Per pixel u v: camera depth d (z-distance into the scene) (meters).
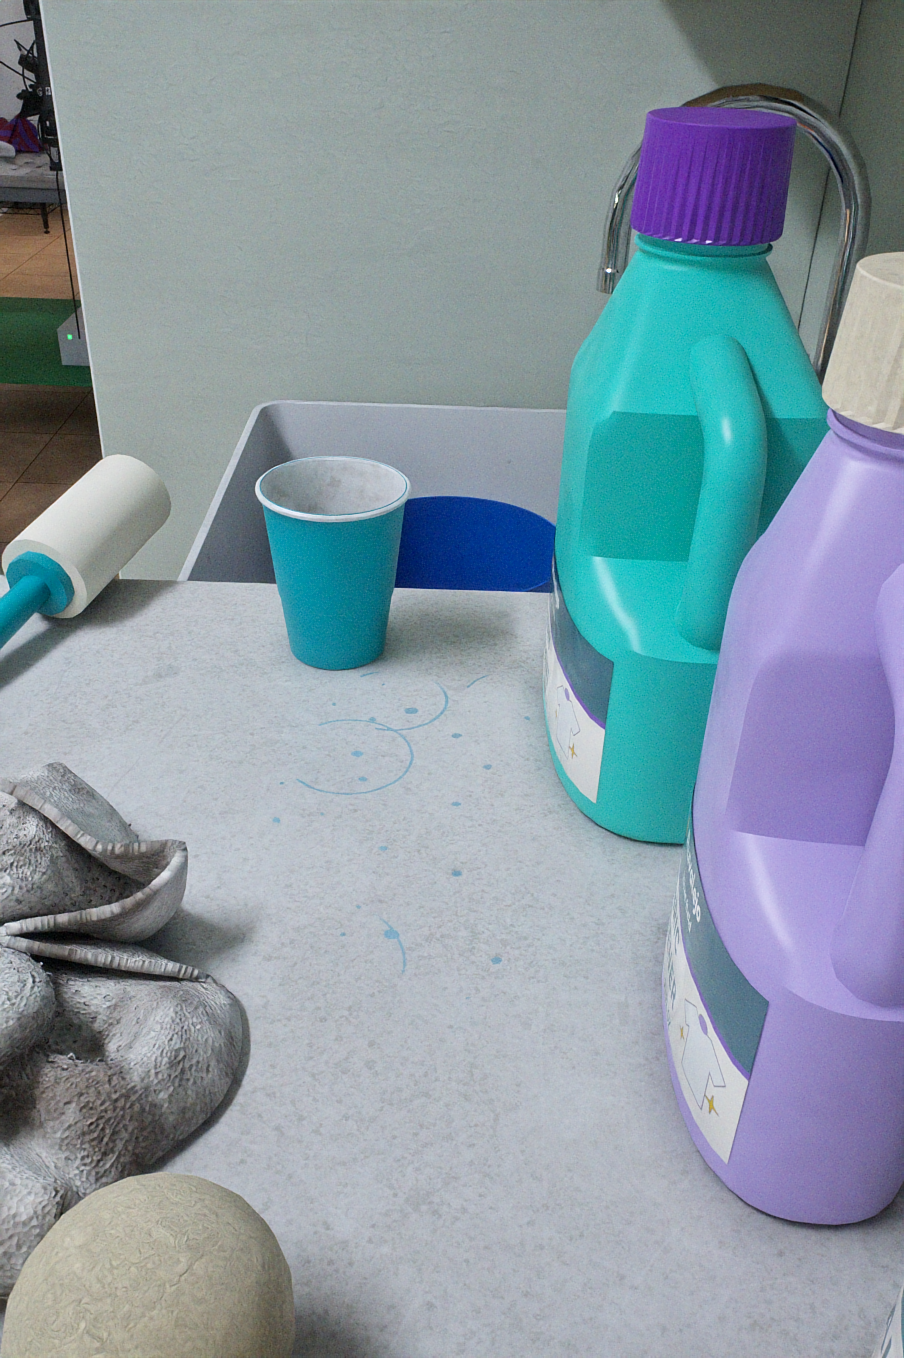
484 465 1.341
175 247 1.263
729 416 0.438
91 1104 0.374
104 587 0.720
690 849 0.402
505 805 0.553
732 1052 0.359
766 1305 0.354
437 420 1.315
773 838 0.351
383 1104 0.410
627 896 0.503
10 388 3.893
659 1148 0.399
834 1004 0.324
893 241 1.036
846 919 0.318
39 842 0.440
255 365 1.332
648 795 0.515
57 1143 0.371
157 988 0.424
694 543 0.459
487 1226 0.372
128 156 1.214
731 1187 0.381
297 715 0.610
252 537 1.226
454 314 1.299
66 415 3.700
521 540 1.281
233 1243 0.295
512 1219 0.375
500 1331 0.345
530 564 1.283
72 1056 0.413
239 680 0.637
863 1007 0.323
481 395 1.349
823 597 0.318
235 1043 0.422
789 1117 0.350
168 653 0.658
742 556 0.452
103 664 0.646
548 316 1.300
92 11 1.144
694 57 1.161
